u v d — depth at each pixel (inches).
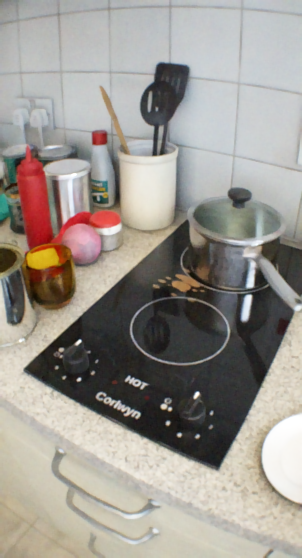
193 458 16.26
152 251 30.16
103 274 28.12
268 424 17.84
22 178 27.26
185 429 17.54
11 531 42.18
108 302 25.21
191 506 14.76
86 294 26.25
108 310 24.57
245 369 20.56
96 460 16.91
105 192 35.84
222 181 33.04
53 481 26.26
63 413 18.45
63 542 41.71
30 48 35.66
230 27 25.86
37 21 33.55
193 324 23.55
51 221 32.60
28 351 21.85
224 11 25.36
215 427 17.59
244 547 16.93
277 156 29.43
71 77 35.19
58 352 21.56
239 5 24.56
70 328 23.19
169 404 18.77
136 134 34.98
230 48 26.79
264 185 31.24
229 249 24.42
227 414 18.19
